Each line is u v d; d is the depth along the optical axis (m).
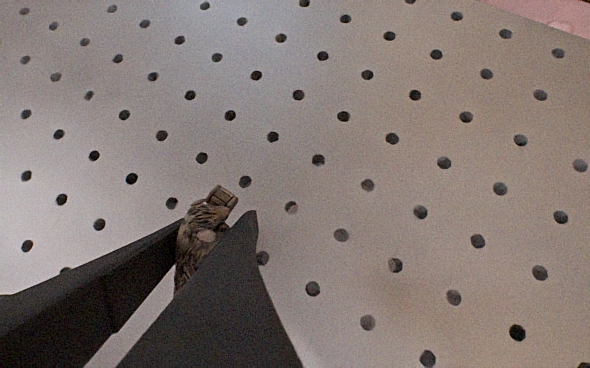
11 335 0.050
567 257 0.121
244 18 0.168
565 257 0.121
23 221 0.146
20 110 0.163
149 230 0.139
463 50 0.150
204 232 0.095
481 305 0.119
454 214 0.129
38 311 0.056
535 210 0.127
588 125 0.134
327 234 0.132
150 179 0.146
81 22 0.176
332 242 0.131
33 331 0.054
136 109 0.157
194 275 0.063
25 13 0.185
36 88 0.166
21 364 0.051
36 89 0.166
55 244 0.141
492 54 0.148
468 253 0.125
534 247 0.123
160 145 0.150
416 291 0.123
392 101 0.146
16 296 0.063
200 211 0.095
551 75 0.142
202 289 0.055
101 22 0.174
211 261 0.069
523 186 0.130
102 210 0.144
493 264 0.123
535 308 0.117
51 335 0.057
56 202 0.147
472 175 0.133
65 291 0.063
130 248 0.088
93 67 0.166
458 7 0.156
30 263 0.140
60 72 0.168
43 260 0.140
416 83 0.147
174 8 0.173
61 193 0.148
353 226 0.132
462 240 0.126
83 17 0.177
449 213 0.130
